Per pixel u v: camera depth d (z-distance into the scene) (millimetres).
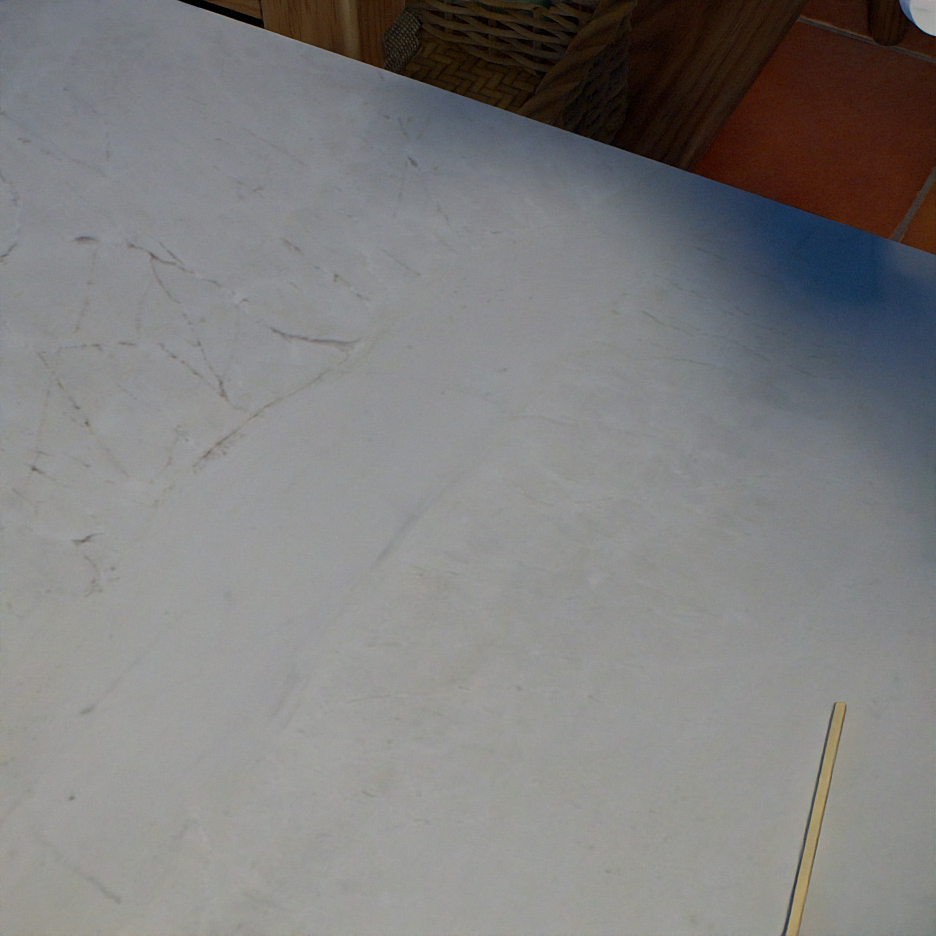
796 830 739
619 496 822
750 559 804
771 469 827
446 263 894
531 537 813
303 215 913
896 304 873
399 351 868
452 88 1657
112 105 955
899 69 2019
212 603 801
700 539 810
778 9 1710
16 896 735
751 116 1990
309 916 727
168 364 868
